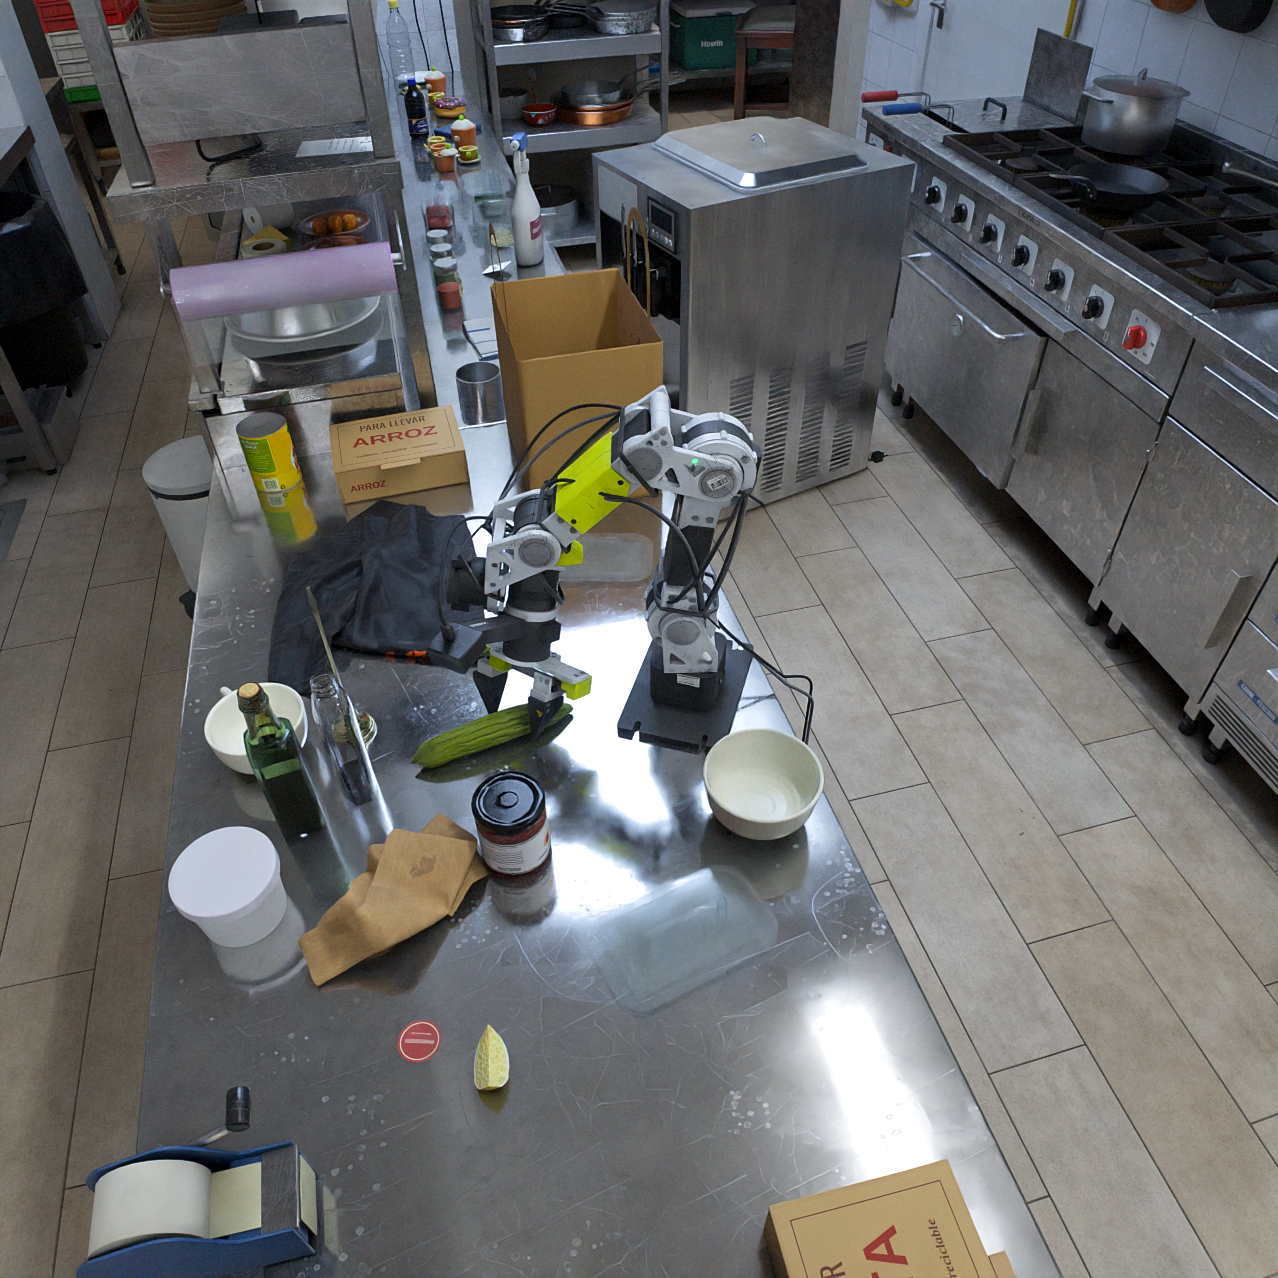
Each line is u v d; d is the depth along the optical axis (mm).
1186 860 2001
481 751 1110
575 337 1558
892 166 2403
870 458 3146
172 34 1655
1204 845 2027
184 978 907
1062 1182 1551
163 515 2410
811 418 2802
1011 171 2622
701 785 1069
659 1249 735
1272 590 1849
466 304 1998
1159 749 2225
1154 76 2768
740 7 5905
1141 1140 1596
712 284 2345
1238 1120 1611
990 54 3500
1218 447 1919
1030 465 2565
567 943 931
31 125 3392
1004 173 2479
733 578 2708
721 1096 821
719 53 6054
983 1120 801
